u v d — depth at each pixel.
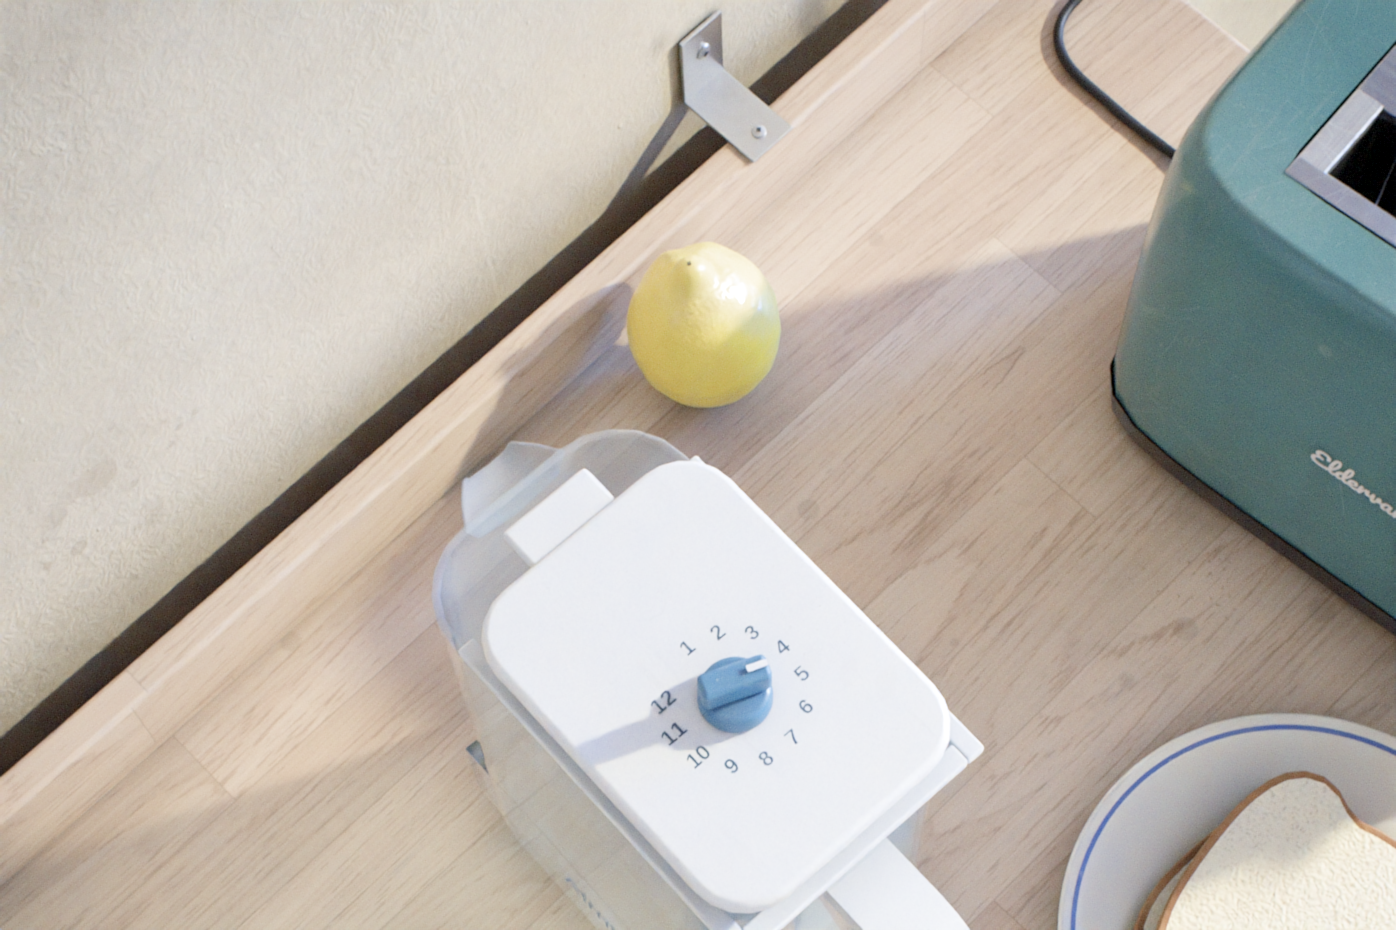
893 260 1.030
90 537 0.903
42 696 0.960
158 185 0.784
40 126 0.721
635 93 0.976
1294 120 0.828
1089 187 1.038
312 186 0.850
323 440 0.984
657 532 0.740
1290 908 0.893
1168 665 0.962
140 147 0.763
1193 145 0.831
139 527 0.924
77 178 0.751
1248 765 0.934
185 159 0.785
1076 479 0.992
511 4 0.863
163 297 0.830
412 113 0.865
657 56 0.968
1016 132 1.049
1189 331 0.889
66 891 0.948
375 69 0.829
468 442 0.981
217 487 0.947
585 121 0.961
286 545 0.945
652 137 1.013
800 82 1.009
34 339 0.792
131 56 0.729
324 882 0.945
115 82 0.732
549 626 0.731
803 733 0.716
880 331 1.019
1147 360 0.931
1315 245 0.812
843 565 0.983
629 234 0.987
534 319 0.975
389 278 0.933
